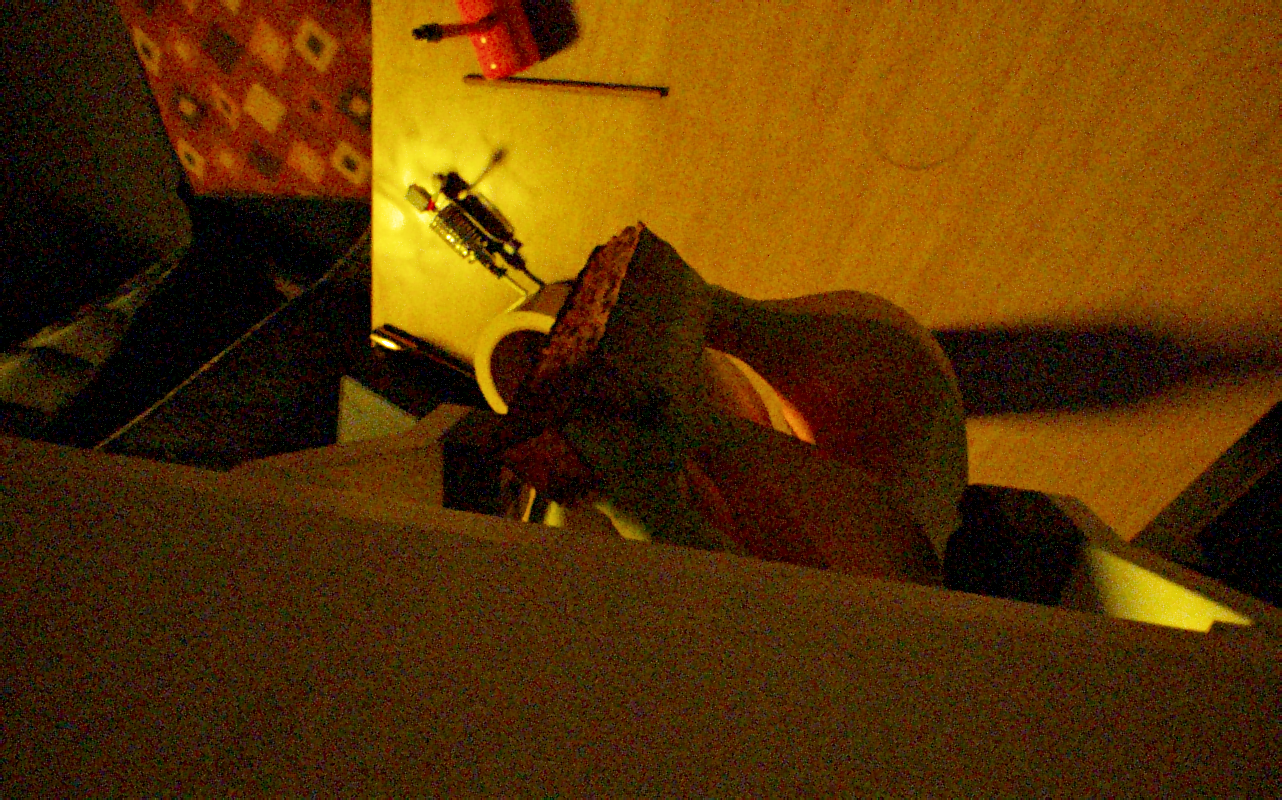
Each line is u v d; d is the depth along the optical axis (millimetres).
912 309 362
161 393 687
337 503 56
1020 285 337
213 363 701
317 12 660
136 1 727
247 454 616
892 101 315
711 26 326
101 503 52
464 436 94
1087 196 308
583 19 345
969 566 98
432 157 417
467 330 480
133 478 56
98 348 701
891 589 53
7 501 51
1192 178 291
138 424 638
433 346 500
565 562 51
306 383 690
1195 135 283
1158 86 279
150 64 768
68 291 1929
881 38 304
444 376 508
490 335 413
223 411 655
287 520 52
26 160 1700
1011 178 315
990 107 303
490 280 450
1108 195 305
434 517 56
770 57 324
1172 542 1166
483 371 430
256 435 633
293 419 652
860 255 357
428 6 369
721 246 382
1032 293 337
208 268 966
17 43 1506
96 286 1870
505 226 425
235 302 827
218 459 610
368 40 670
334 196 801
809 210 354
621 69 351
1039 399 363
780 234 366
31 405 653
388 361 499
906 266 352
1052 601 88
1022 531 85
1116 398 349
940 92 307
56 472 55
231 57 717
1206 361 326
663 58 341
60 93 1539
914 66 305
